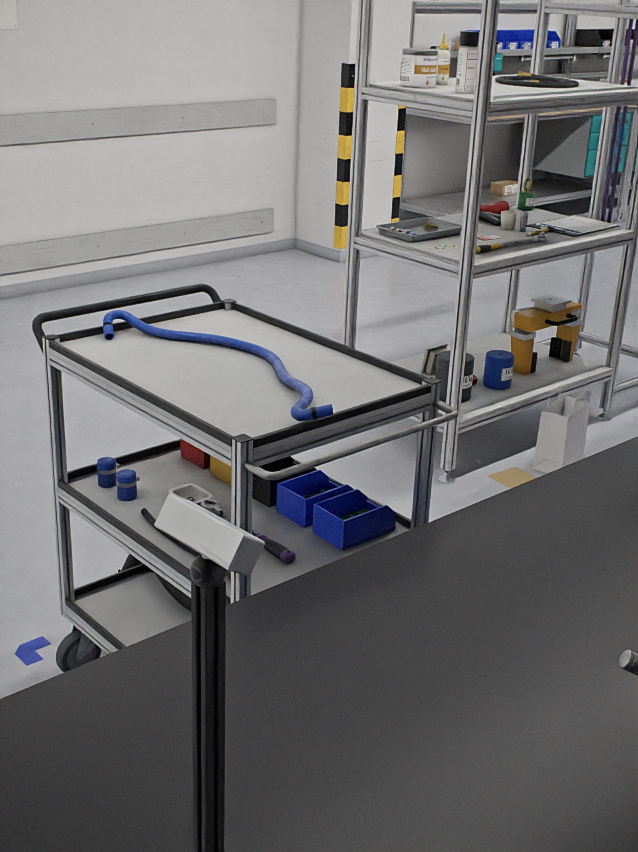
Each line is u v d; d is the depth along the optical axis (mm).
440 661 1759
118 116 6012
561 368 4491
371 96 3823
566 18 8317
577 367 4510
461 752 1556
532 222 4363
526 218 4176
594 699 1682
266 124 6711
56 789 1457
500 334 4882
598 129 7804
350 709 1637
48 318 2595
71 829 1391
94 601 2812
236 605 1889
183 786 1471
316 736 1577
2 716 1592
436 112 7190
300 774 1501
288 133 6872
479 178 3575
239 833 1396
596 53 8214
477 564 2051
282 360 2499
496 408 4054
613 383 4565
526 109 3623
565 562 2070
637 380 4689
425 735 1588
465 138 7990
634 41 4293
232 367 2444
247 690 1670
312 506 2505
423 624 1856
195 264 6710
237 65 6452
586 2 8415
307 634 1816
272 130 6780
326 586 1958
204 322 2740
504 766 1532
